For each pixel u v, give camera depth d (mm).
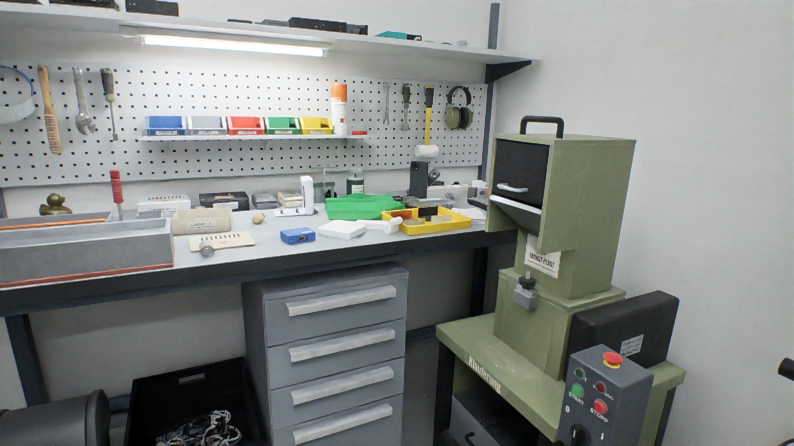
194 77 1460
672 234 1377
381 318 1302
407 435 1680
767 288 1150
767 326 1157
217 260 1015
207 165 1550
